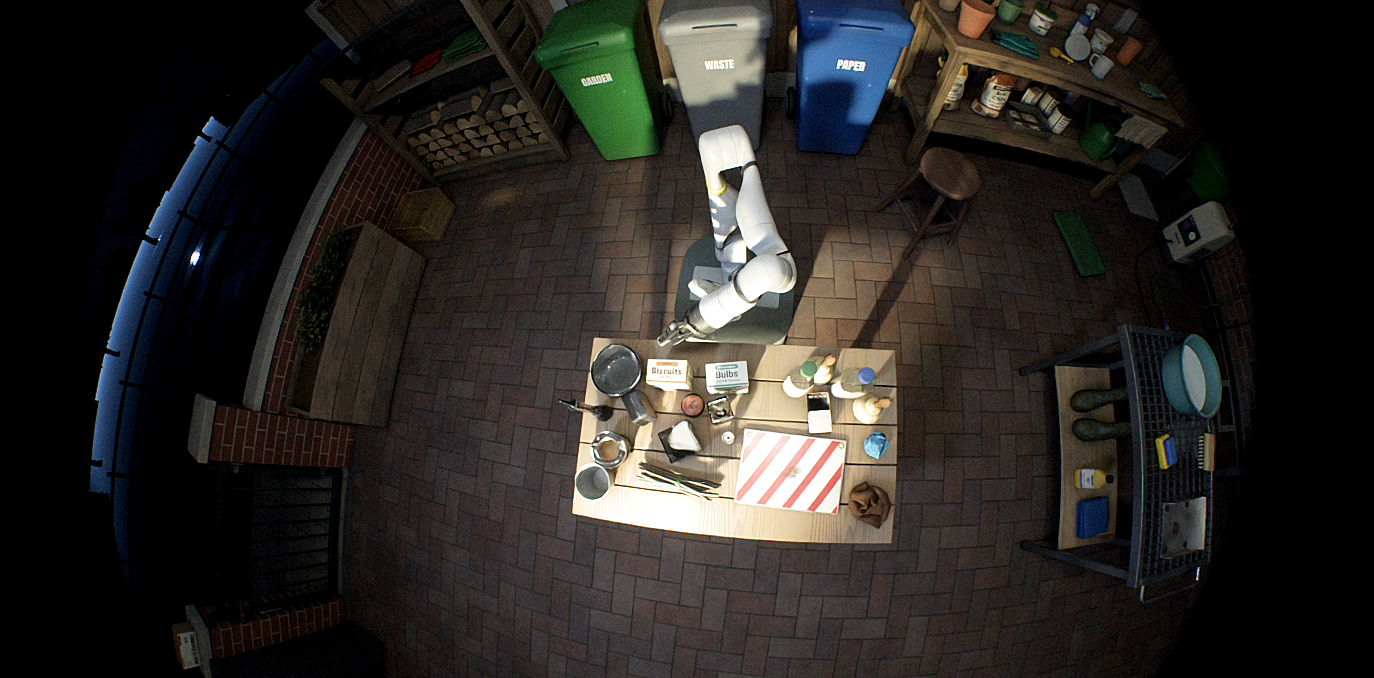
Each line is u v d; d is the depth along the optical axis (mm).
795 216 1746
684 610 1382
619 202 1982
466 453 1776
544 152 2115
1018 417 1272
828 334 1567
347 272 1605
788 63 1720
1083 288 1305
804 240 1703
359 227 1718
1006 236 1479
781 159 1853
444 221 2217
